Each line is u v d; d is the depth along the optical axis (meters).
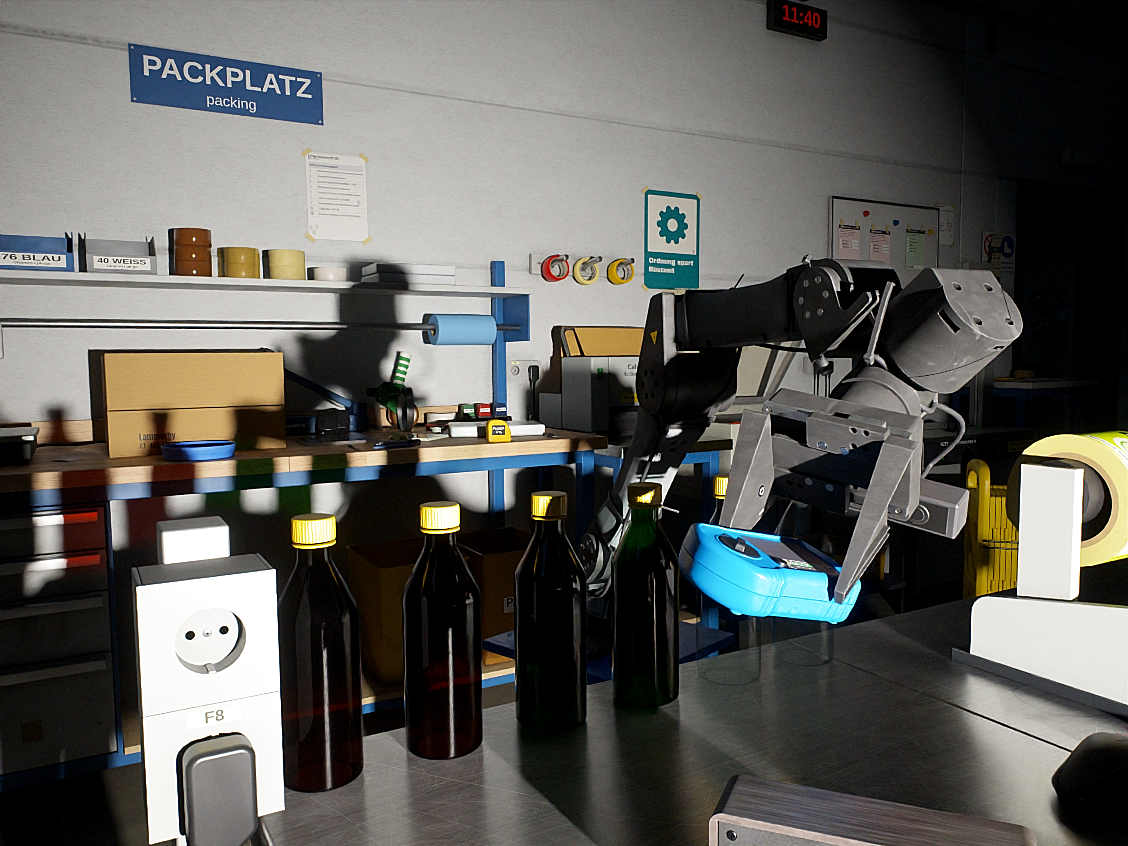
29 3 2.554
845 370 4.338
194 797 0.482
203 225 2.828
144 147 2.728
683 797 0.589
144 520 2.799
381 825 0.558
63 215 2.632
